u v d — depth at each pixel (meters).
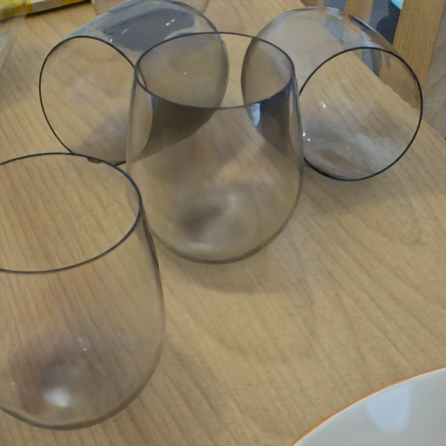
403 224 0.516
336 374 0.429
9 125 0.597
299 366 0.433
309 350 0.441
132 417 0.408
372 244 0.502
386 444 0.297
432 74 0.724
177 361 0.435
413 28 0.729
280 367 0.432
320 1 0.922
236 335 0.449
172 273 0.484
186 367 0.432
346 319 0.457
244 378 0.427
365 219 0.519
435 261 0.491
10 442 0.396
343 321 0.456
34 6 0.716
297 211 0.525
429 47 0.713
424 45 0.719
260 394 0.419
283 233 0.510
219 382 0.425
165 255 0.495
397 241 0.504
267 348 0.442
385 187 0.543
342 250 0.498
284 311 0.462
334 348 0.442
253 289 0.475
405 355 0.437
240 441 0.398
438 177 0.551
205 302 0.467
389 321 0.456
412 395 0.299
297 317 0.459
